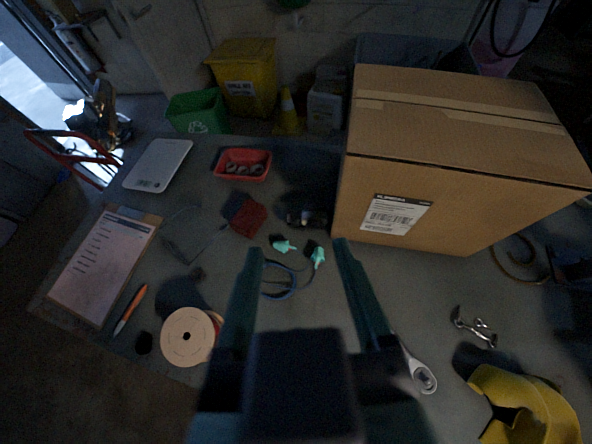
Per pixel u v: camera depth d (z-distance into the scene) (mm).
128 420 1027
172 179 640
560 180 219
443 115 281
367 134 272
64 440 989
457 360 371
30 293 1417
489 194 266
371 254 485
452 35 1386
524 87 304
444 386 355
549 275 415
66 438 993
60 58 2099
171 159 655
